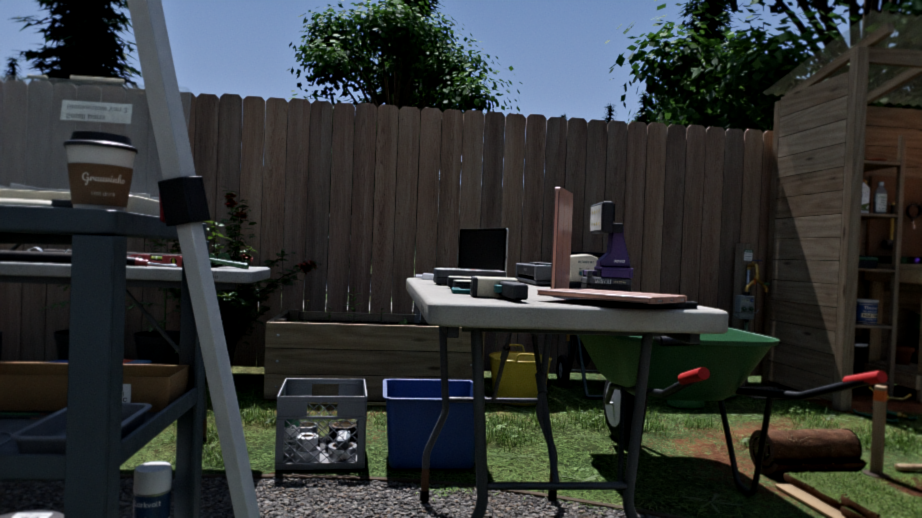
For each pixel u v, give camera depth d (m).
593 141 4.409
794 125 4.263
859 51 3.707
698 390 2.292
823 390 1.953
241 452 0.911
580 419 3.318
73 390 0.825
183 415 1.287
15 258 2.216
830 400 3.827
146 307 4.087
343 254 4.225
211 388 0.896
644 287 4.474
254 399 3.472
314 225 4.199
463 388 2.789
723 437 3.091
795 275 4.194
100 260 0.826
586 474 2.467
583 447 2.835
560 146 4.381
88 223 0.825
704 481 2.459
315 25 19.350
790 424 3.398
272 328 3.459
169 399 1.142
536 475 2.449
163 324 3.727
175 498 1.289
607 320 1.229
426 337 3.559
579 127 4.395
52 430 0.955
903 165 4.182
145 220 0.943
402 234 4.267
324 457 2.523
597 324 1.227
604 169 4.423
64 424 0.991
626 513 1.398
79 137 0.866
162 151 0.860
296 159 4.177
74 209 0.822
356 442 2.607
